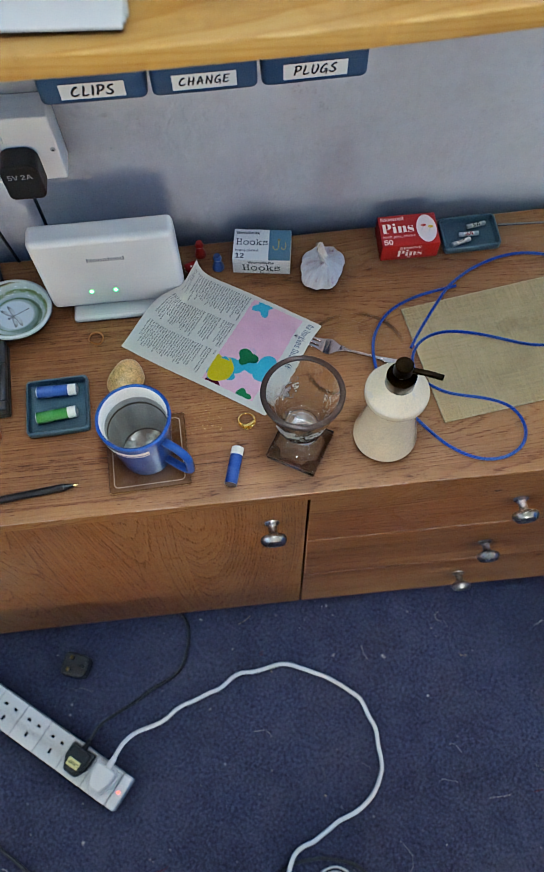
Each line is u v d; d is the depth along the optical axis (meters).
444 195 1.022
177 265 0.926
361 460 0.893
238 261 0.986
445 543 1.163
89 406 0.924
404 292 0.988
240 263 0.990
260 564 1.169
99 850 1.360
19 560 1.022
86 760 1.370
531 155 0.973
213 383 0.940
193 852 1.354
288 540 1.066
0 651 1.505
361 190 0.996
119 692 1.466
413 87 0.857
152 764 1.413
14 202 0.955
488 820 1.362
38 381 0.935
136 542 1.003
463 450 0.894
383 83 0.848
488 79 0.859
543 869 1.332
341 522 1.014
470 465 0.886
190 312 0.983
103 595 1.246
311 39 0.517
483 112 0.901
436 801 1.376
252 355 0.955
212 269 1.012
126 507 0.877
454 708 1.437
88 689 1.470
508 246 1.012
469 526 1.091
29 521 0.873
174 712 1.442
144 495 0.882
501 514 1.052
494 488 0.947
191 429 0.916
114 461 0.896
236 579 1.240
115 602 1.300
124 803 1.388
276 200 0.996
